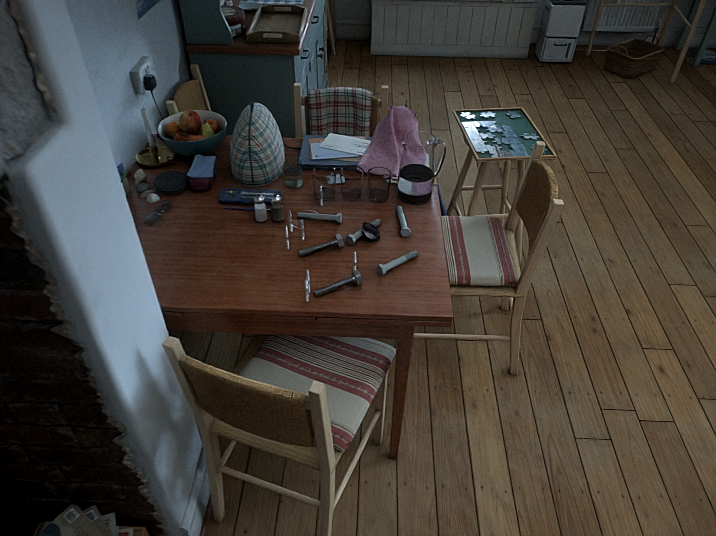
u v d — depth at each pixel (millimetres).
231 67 2559
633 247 2871
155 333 1391
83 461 1414
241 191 1858
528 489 1900
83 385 1205
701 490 1905
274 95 2638
